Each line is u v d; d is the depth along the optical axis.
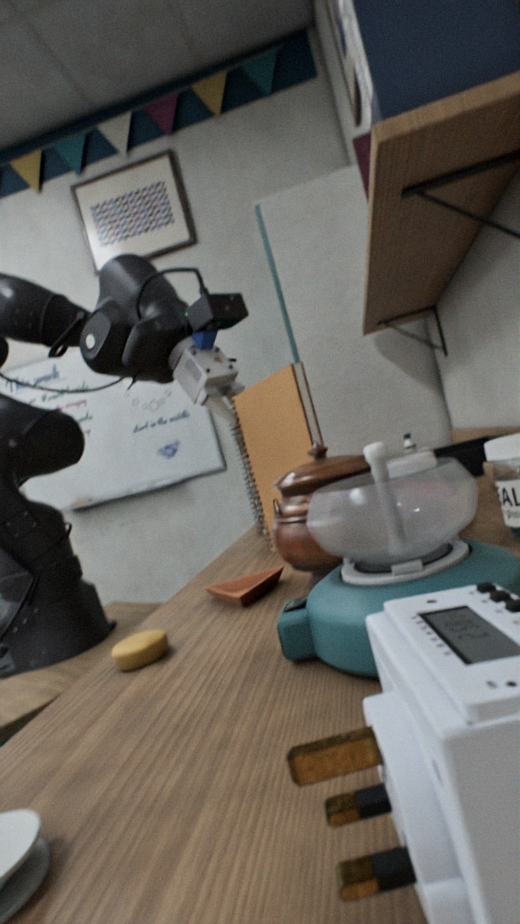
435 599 0.146
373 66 0.562
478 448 0.857
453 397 1.503
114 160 2.681
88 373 2.797
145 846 0.179
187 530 2.806
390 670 0.130
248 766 0.210
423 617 0.136
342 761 0.121
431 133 0.548
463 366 1.285
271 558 0.625
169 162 2.623
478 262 0.962
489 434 1.140
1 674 0.717
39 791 0.233
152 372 0.800
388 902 0.134
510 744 0.088
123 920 0.150
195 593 0.545
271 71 2.498
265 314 2.636
